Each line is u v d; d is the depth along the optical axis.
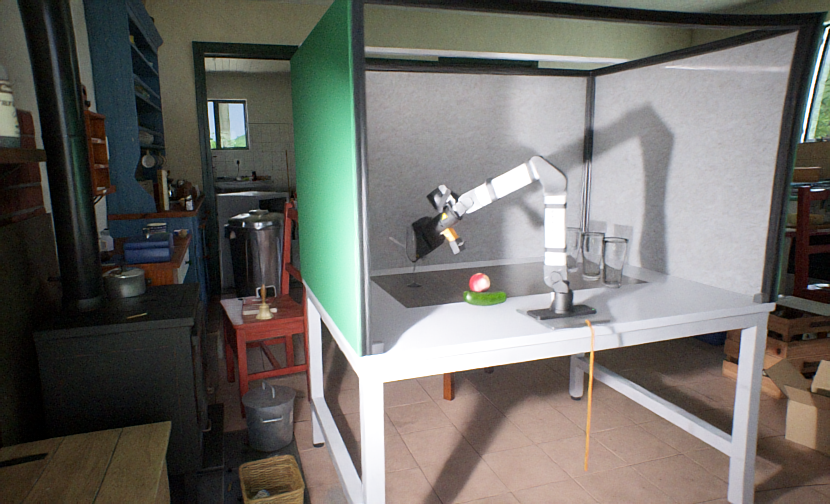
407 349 1.348
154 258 2.302
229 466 2.140
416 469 2.109
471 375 2.987
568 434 2.351
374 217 2.250
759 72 1.715
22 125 1.909
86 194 1.756
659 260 2.156
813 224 3.127
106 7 2.940
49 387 1.630
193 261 3.268
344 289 1.396
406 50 1.952
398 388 2.836
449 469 2.106
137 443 1.422
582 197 2.542
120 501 1.183
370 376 1.325
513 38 5.281
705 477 2.026
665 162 2.092
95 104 2.998
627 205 2.305
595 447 2.243
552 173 1.491
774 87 1.675
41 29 1.631
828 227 3.078
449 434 2.367
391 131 2.214
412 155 2.259
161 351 1.705
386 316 1.625
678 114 2.017
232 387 2.887
